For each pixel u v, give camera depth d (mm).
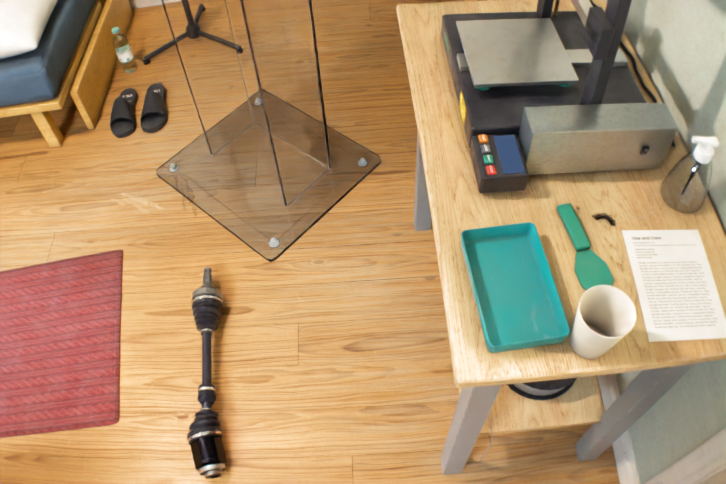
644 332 829
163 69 2505
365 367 1652
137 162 2195
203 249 1937
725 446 912
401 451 1506
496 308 877
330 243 1904
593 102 956
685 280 869
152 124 2270
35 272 1937
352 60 2414
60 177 2194
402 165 2063
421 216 1838
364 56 2423
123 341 1767
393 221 1930
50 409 1646
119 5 2616
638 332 831
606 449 1442
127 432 1599
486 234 940
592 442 1333
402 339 1690
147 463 1544
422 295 1765
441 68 1200
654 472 1220
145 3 2803
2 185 2206
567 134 928
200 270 1891
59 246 2002
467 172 1036
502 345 813
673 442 1136
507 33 1104
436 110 1131
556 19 1173
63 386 1686
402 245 1874
